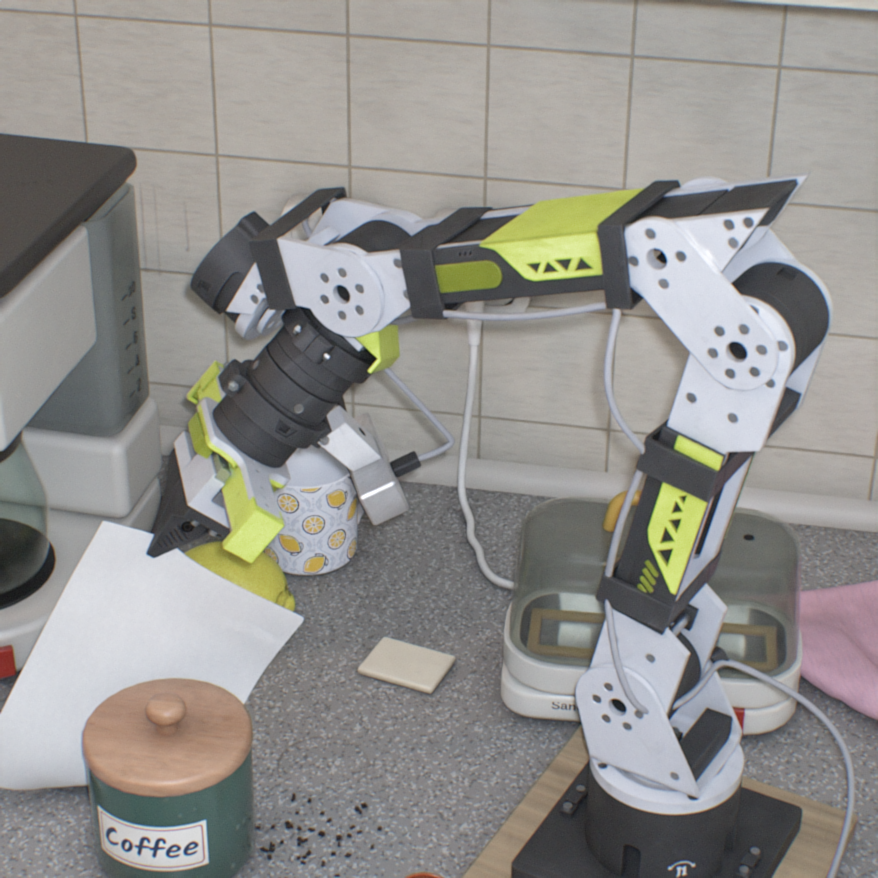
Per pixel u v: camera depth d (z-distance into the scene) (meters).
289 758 1.370
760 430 1.049
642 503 1.108
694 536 1.097
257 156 1.573
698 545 1.179
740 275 1.061
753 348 1.023
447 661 1.457
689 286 1.027
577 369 1.616
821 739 1.394
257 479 1.203
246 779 1.248
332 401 1.223
